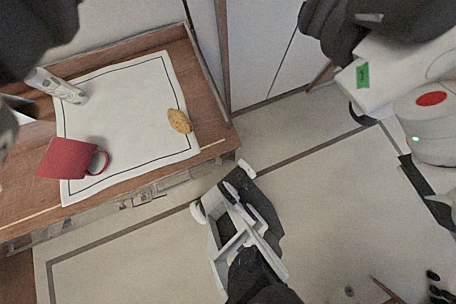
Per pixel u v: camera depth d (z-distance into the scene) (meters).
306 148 1.274
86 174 0.333
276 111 1.360
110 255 1.069
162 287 1.022
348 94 0.162
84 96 0.396
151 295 1.010
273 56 0.754
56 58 0.390
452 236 1.100
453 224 0.185
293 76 1.056
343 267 1.053
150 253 1.074
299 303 0.186
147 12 0.379
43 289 1.012
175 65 0.438
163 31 0.420
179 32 0.440
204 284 1.027
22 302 0.991
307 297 1.008
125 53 0.434
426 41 0.097
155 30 0.413
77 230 1.109
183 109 0.402
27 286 1.015
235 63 0.692
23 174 0.358
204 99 0.410
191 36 0.407
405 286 1.021
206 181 1.204
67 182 0.353
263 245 0.367
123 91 0.416
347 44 0.166
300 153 1.263
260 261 0.342
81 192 0.347
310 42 0.766
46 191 0.348
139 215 1.138
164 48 0.454
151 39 0.427
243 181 1.011
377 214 1.142
